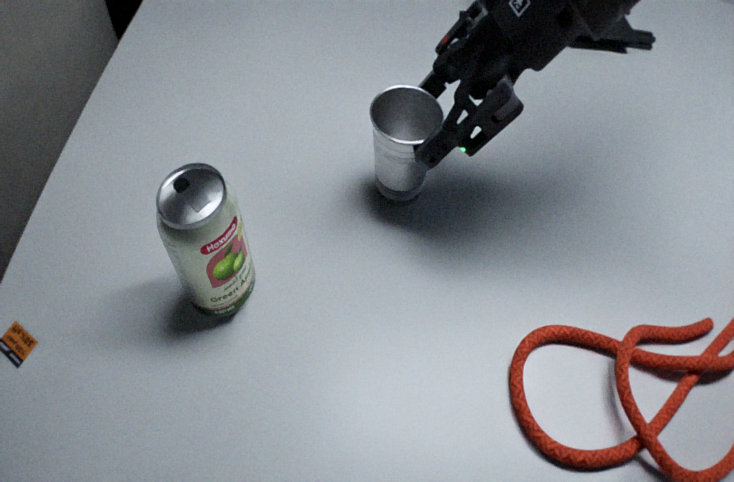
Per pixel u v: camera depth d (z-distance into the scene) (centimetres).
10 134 53.3
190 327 39.5
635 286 43.6
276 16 67.4
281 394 36.7
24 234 44.2
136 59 60.9
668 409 35.6
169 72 59.3
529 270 44.2
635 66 65.0
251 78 58.9
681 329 39.7
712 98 62.3
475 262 44.5
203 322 39.9
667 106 60.1
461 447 35.0
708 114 60.0
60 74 59.6
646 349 39.9
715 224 48.6
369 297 41.9
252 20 66.7
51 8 55.9
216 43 63.2
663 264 45.2
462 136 36.0
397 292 42.3
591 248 45.9
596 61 64.9
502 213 48.0
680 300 42.9
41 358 37.1
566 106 58.5
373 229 46.2
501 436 35.5
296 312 40.8
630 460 34.5
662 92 61.9
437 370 38.3
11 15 49.1
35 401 35.1
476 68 36.5
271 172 49.9
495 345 39.7
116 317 39.7
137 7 186.1
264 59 61.3
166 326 39.5
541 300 42.4
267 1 69.8
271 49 62.7
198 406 35.9
